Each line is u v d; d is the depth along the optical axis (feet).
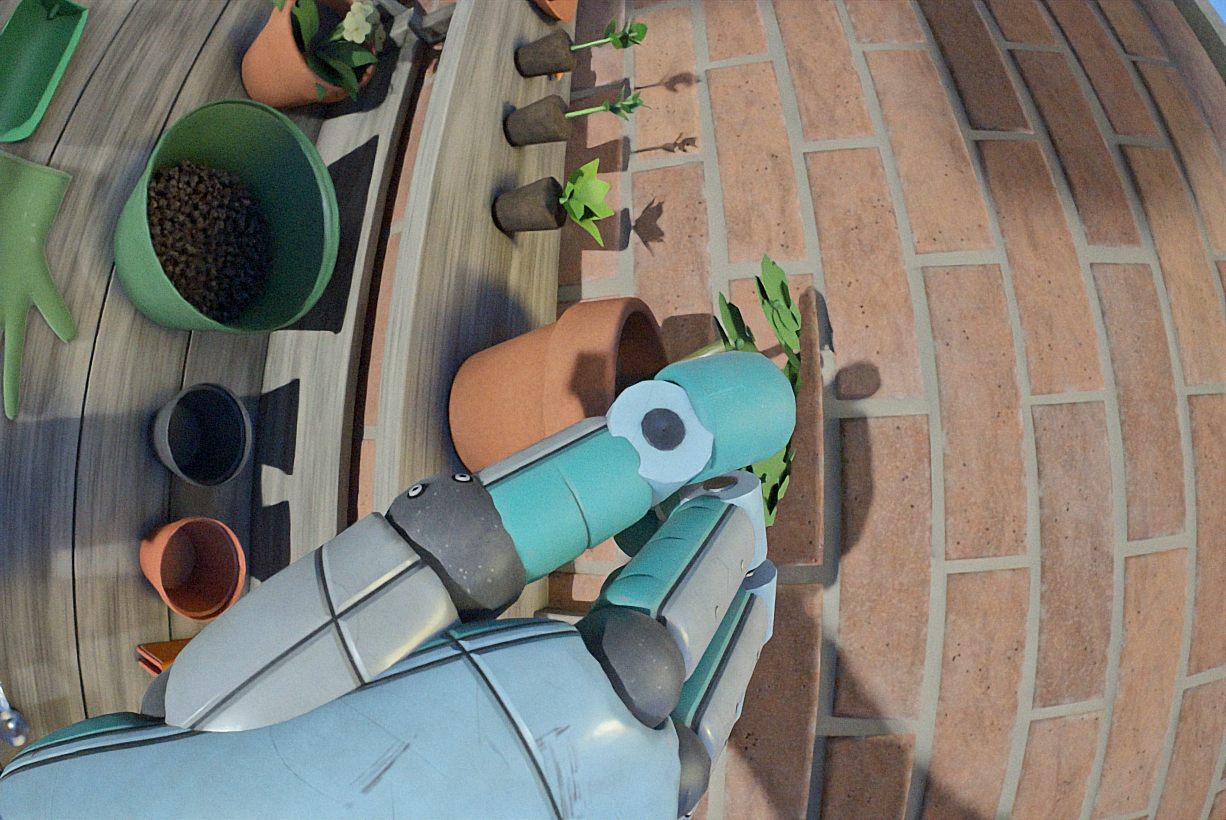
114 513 1.160
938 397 1.103
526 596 1.188
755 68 1.406
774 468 0.804
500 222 1.130
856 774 0.989
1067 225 1.024
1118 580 0.858
